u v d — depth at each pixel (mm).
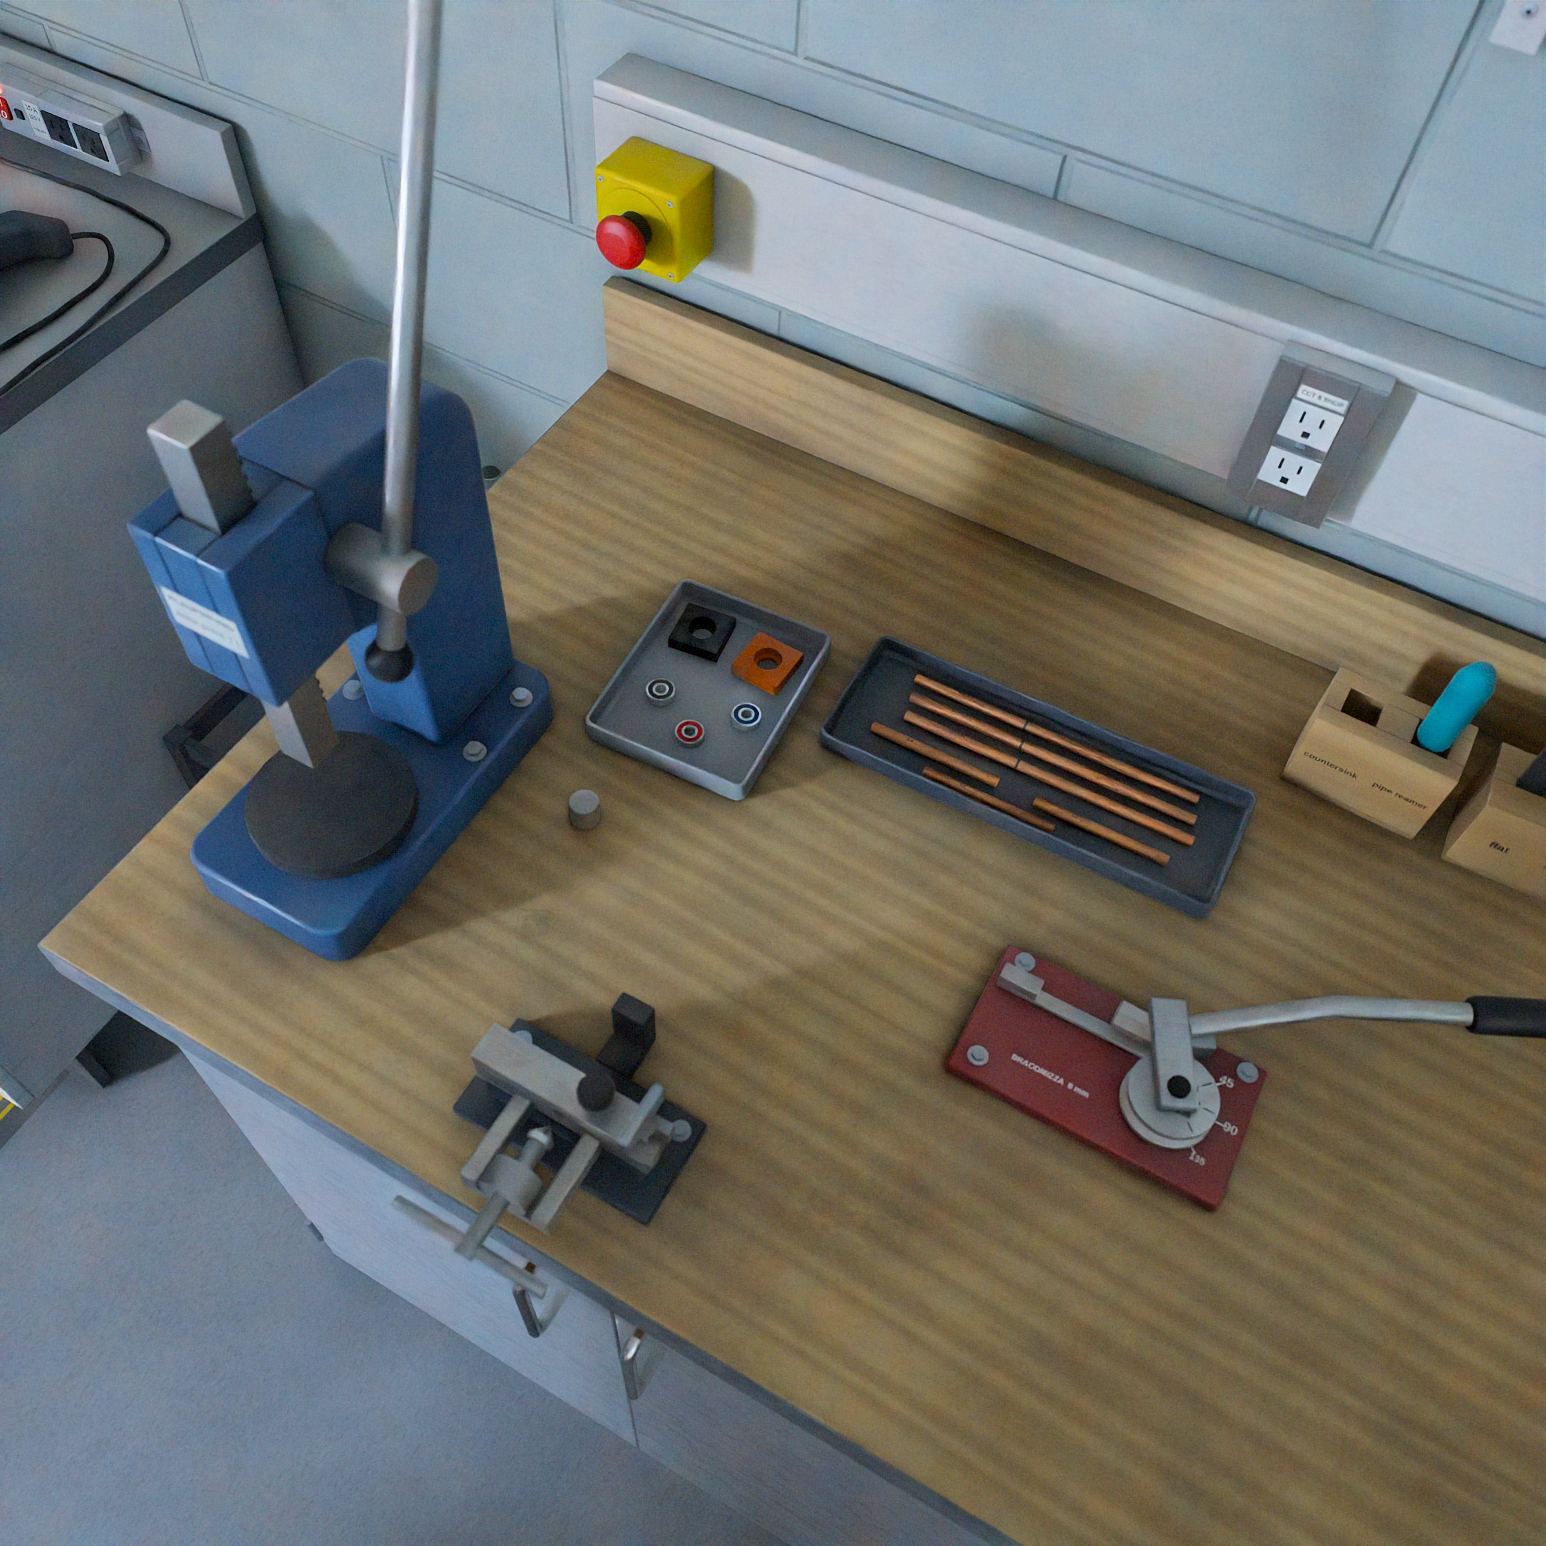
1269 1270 811
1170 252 905
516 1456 1545
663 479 1168
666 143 1000
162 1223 1673
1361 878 970
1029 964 900
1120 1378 773
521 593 1087
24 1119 1738
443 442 788
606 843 958
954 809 988
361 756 925
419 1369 1592
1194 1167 832
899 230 955
